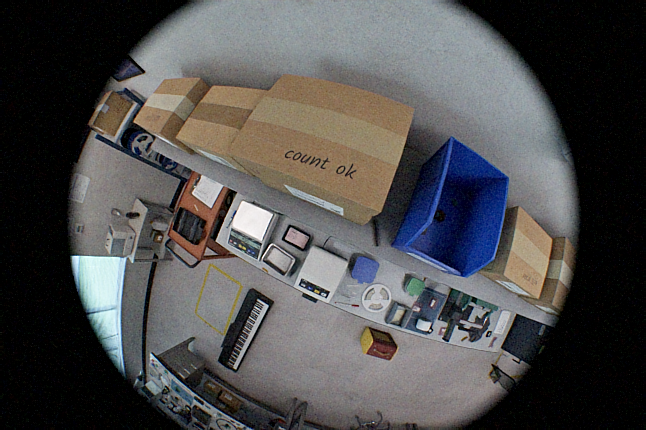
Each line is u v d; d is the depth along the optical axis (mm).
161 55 264
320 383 1687
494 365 1352
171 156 417
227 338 1670
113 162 1038
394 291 990
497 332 842
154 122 290
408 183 351
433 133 295
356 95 225
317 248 921
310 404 1629
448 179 334
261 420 1427
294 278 1047
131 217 1355
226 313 1910
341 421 1536
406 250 292
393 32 145
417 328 934
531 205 261
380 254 335
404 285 990
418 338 1696
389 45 168
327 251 962
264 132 225
